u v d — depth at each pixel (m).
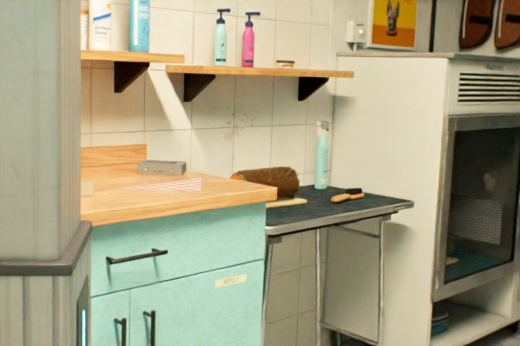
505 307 3.306
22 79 0.889
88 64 2.205
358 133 2.954
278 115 2.818
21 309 0.916
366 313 2.994
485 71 2.849
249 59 2.494
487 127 2.876
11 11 0.876
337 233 3.072
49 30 0.884
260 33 2.695
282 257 2.938
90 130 2.238
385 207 2.506
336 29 2.991
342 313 3.085
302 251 3.022
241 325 1.981
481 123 2.838
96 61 2.223
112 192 1.796
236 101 2.653
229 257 1.917
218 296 1.906
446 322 3.107
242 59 2.497
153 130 2.407
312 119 2.961
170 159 2.472
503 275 3.140
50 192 0.913
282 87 2.814
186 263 1.814
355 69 2.941
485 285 3.369
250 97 2.700
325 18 2.939
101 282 1.642
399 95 2.800
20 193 0.908
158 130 2.421
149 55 2.079
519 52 3.467
